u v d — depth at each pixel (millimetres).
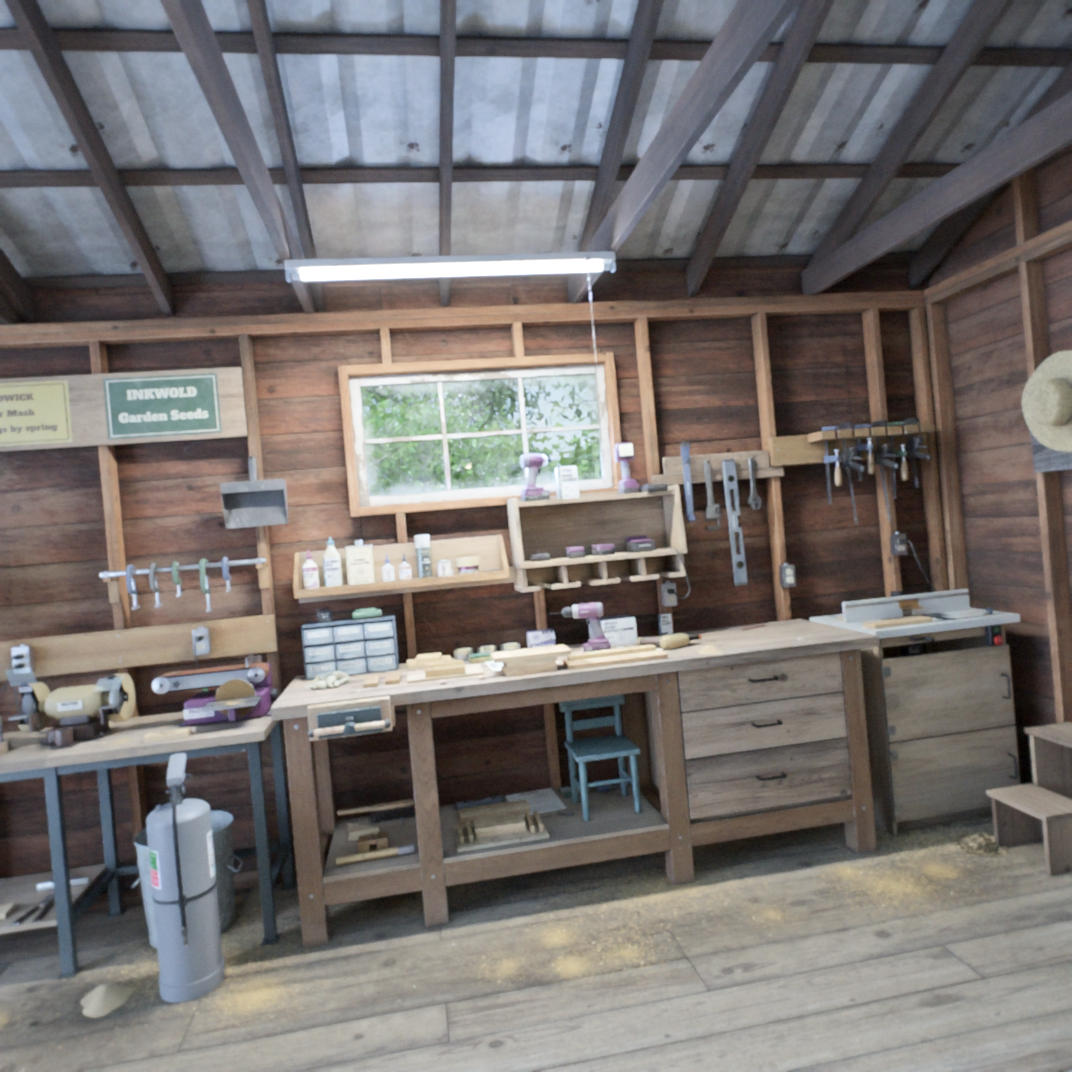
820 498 3933
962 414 3872
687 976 2458
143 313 3407
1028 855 3060
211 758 3433
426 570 3400
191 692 3422
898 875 2988
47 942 3035
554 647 3107
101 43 2413
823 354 3941
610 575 3633
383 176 3042
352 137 2894
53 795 2769
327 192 3102
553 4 2533
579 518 3612
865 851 3204
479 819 3149
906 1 2690
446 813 3385
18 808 3304
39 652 3223
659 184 2410
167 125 2729
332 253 3417
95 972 2786
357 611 3337
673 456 3805
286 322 3420
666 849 3064
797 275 3924
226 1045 2310
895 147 3183
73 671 3244
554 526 3591
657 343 3800
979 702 3388
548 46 2635
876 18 2736
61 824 2780
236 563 3294
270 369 3494
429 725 2913
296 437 3510
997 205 3535
